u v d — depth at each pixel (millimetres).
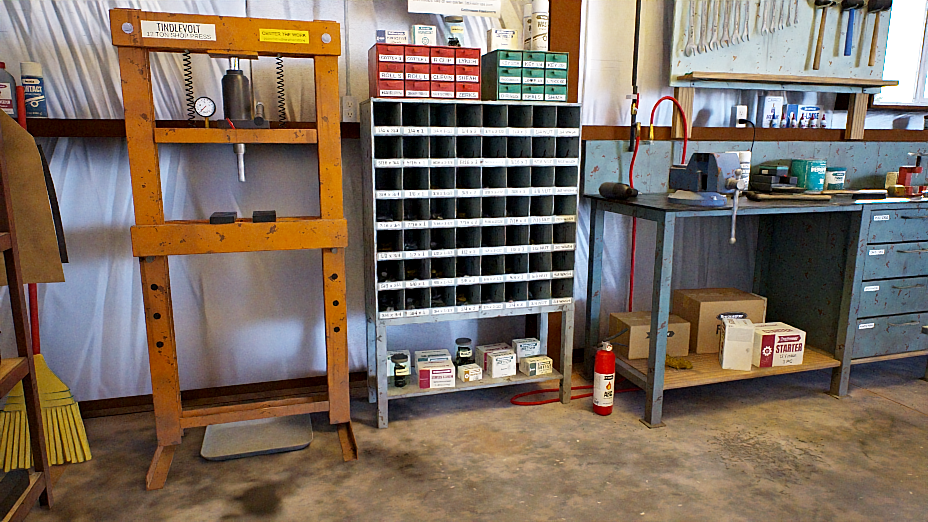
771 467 2182
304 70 2597
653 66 3075
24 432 2132
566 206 2624
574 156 2530
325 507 1933
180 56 2446
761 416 2588
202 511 1910
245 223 2139
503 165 2408
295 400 2418
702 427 2486
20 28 2273
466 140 2545
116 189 2469
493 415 2587
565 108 2584
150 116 2024
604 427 2482
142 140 2030
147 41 1959
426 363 2576
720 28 2856
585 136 2817
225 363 2731
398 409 2641
